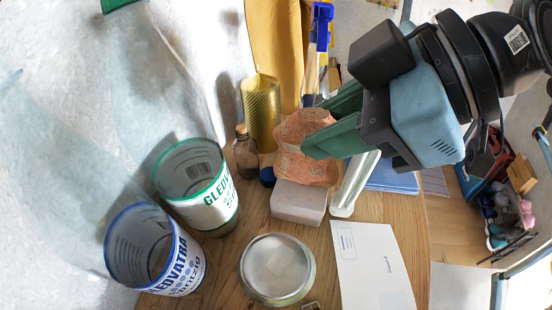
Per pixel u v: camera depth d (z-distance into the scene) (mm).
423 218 253
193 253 163
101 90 116
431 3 618
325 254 234
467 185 1107
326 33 208
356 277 178
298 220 259
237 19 299
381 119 84
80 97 96
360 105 151
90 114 111
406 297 154
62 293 66
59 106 77
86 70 93
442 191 1209
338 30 1035
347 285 169
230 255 236
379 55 75
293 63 435
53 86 66
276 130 194
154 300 181
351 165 199
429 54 61
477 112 56
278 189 249
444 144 68
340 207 243
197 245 186
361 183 195
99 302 112
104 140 133
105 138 134
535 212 346
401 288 165
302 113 173
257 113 293
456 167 1321
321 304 188
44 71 52
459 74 52
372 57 78
